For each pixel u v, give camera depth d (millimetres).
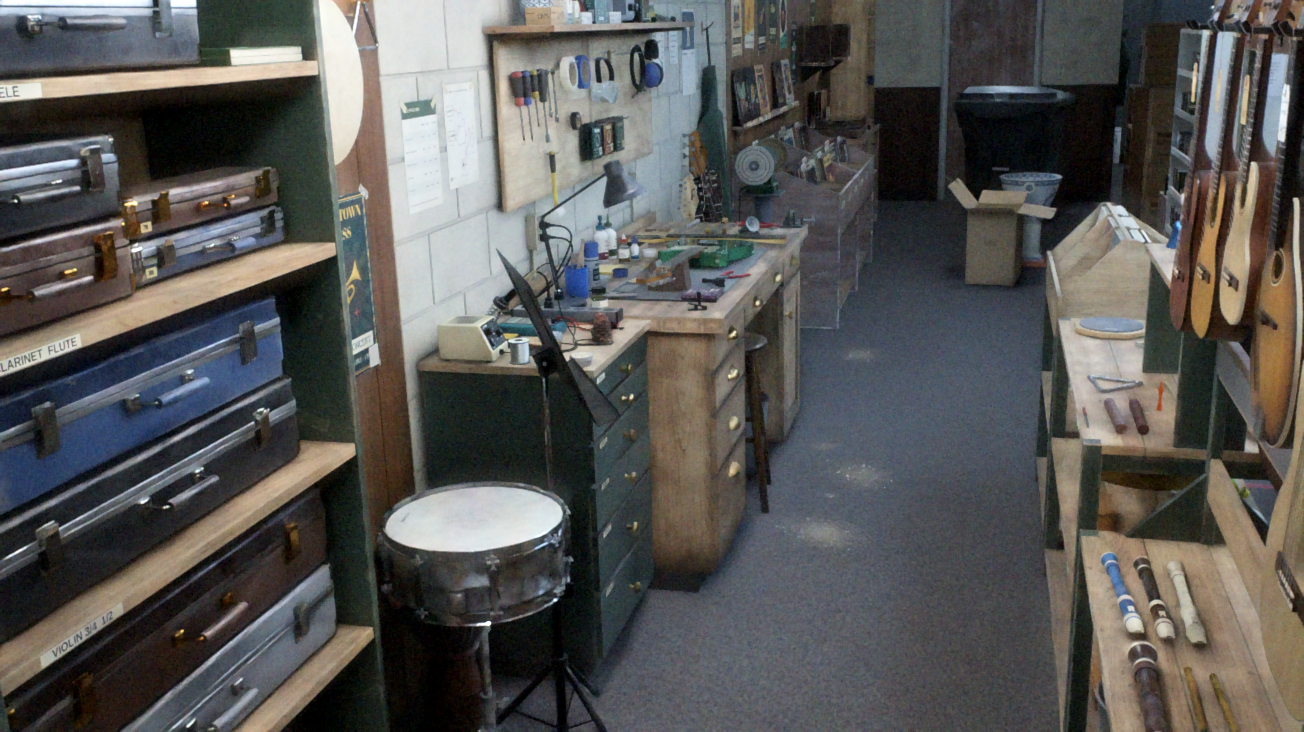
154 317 1664
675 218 5916
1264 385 1631
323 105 2058
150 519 1756
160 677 1785
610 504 3365
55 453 1584
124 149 2108
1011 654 3499
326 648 2236
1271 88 6197
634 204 5169
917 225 10764
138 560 1742
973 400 5821
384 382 3093
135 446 1735
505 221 3829
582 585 3314
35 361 1457
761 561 4152
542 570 2466
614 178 3674
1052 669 3412
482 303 3678
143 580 1677
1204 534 2577
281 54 2017
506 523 2519
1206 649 2161
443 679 3100
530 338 3347
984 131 10204
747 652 3555
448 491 2701
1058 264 4329
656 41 5105
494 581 2385
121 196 1672
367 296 2987
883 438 5332
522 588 2440
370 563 2285
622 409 3440
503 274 3830
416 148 3208
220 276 1848
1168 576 2444
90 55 1588
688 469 3817
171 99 2126
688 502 3847
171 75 1677
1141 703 1955
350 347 2179
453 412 3273
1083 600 2682
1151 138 10024
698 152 5750
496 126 3727
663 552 3915
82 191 1598
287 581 2111
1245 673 2079
